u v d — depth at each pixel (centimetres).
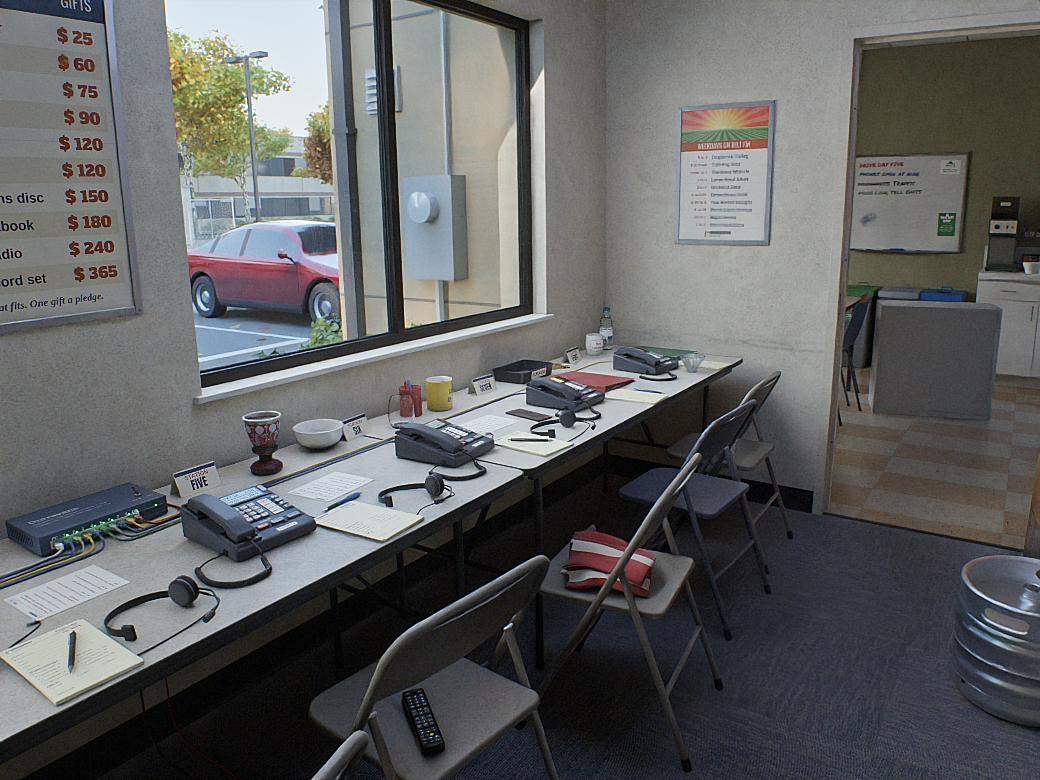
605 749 205.9
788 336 353.3
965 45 617.5
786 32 327.1
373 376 266.7
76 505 174.3
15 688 113.2
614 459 418.9
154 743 203.3
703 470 306.4
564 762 201.2
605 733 212.3
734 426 264.7
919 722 212.2
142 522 176.6
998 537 330.0
